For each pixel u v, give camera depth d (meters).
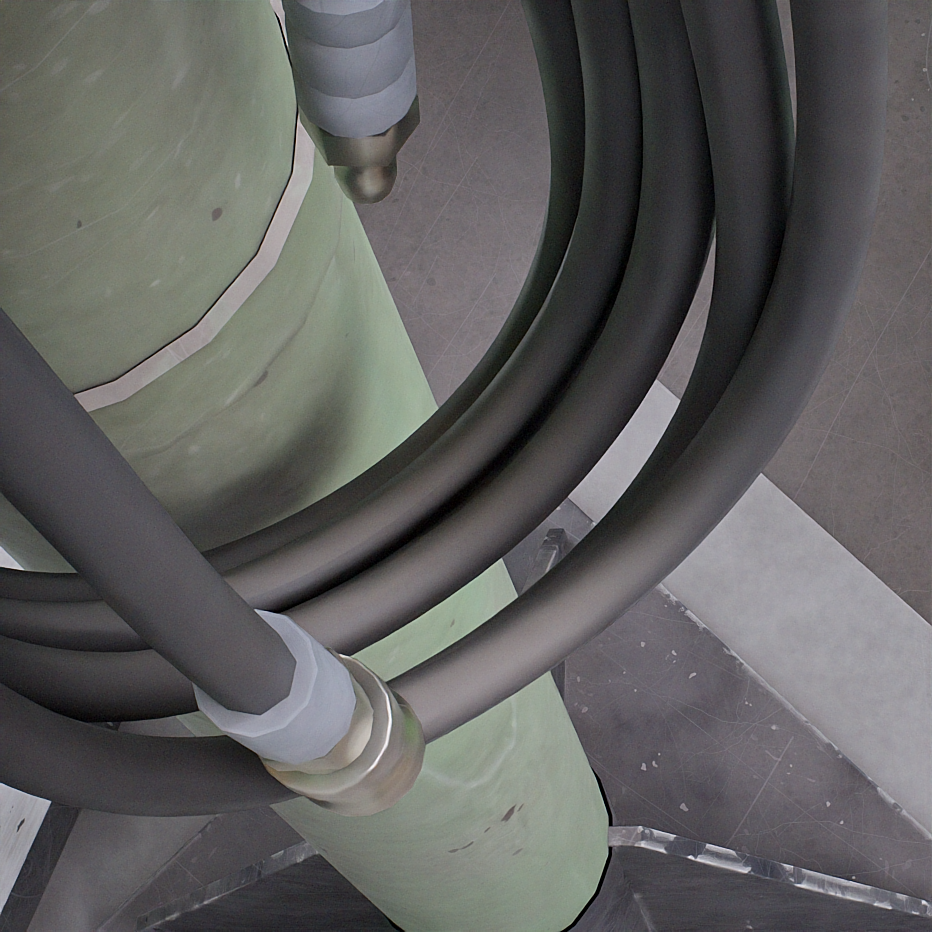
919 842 1.359
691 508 0.440
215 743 0.411
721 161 0.366
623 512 0.480
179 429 0.461
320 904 1.244
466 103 1.587
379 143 0.387
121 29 0.364
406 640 0.650
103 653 0.426
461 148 1.574
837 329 0.401
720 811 1.373
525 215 1.552
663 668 1.408
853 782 1.375
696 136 0.375
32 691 0.398
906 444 1.476
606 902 1.109
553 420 0.459
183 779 0.395
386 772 0.403
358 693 0.382
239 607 0.324
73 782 0.361
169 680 0.436
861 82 0.324
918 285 1.516
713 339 0.429
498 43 1.604
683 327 1.515
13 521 0.505
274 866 1.159
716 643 1.411
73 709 0.413
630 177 0.405
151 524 0.286
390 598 0.469
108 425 0.446
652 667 1.408
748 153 0.359
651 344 0.434
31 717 0.345
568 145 0.419
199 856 1.380
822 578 1.440
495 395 0.468
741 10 0.318
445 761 0.757
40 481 0.258
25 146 0.364
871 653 1.420
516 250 1.543
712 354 0.433
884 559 1.448
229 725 0.353
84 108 0.367
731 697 1.398
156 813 0.396
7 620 0.413
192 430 0.465
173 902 1.293
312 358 0.495
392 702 0.398
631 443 1.480
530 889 0.971
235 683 0.336
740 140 0.355
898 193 1.542
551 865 0.969
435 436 0.503
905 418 1.482
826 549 1.447
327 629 0.464
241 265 0.444
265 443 0.499
